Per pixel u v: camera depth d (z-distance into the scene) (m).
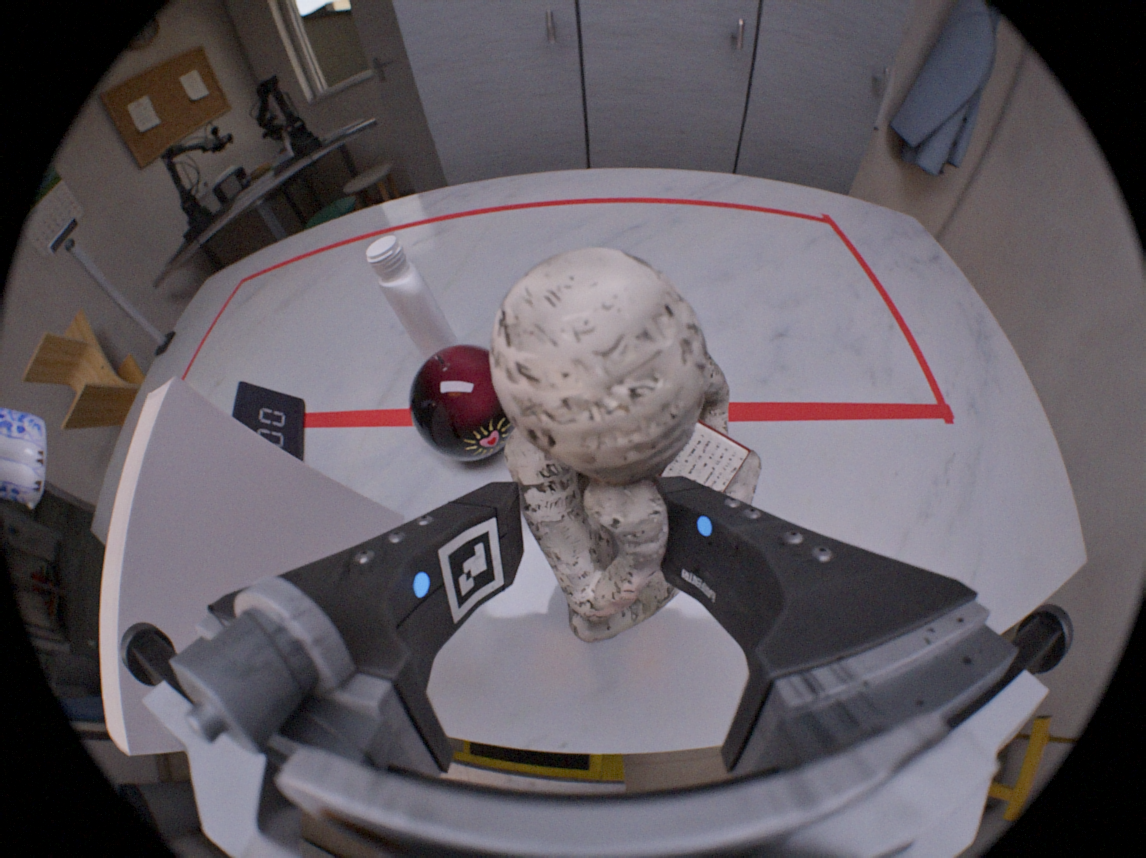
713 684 0.170
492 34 0.327
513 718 0.168
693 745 0.151
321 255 0.449
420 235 0.423
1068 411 0.394
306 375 0.316
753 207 0.408
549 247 0.374
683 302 0.052
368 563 0.055
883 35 0.200
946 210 0.779
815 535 0.058
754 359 0.280
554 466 0.104
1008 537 0.166
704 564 0.076
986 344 0.276
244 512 0.098
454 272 0.367
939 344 0.279
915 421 0.238
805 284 0.325
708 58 0.353
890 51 0.221
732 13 0.269
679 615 0.194
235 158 1.089
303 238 0.507
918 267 0.350
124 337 0.696
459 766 0.334
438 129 0.477
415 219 0.453
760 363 0.278
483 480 0.246
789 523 0.065
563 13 0.301
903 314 0.302
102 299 0.527
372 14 0.793
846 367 0.270
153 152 0.521
